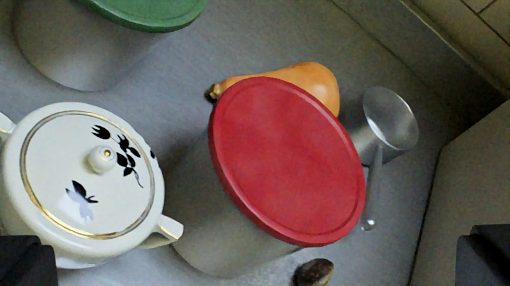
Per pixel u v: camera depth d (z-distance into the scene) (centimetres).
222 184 47.4
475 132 77.2
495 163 69.1
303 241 48.2
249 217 47.2
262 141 50.8
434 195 75.9
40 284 9.1
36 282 8.9
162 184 47.5
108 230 43.2
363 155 71.9
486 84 85.3
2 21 56.3
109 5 48.3
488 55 85.1
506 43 83.3
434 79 87.2
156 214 46.0
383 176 74.5
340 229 50.7
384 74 83.7
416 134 73.5
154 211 46.0
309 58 76.9
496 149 70.7
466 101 87.7
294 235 47.9
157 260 54.1
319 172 52.6
